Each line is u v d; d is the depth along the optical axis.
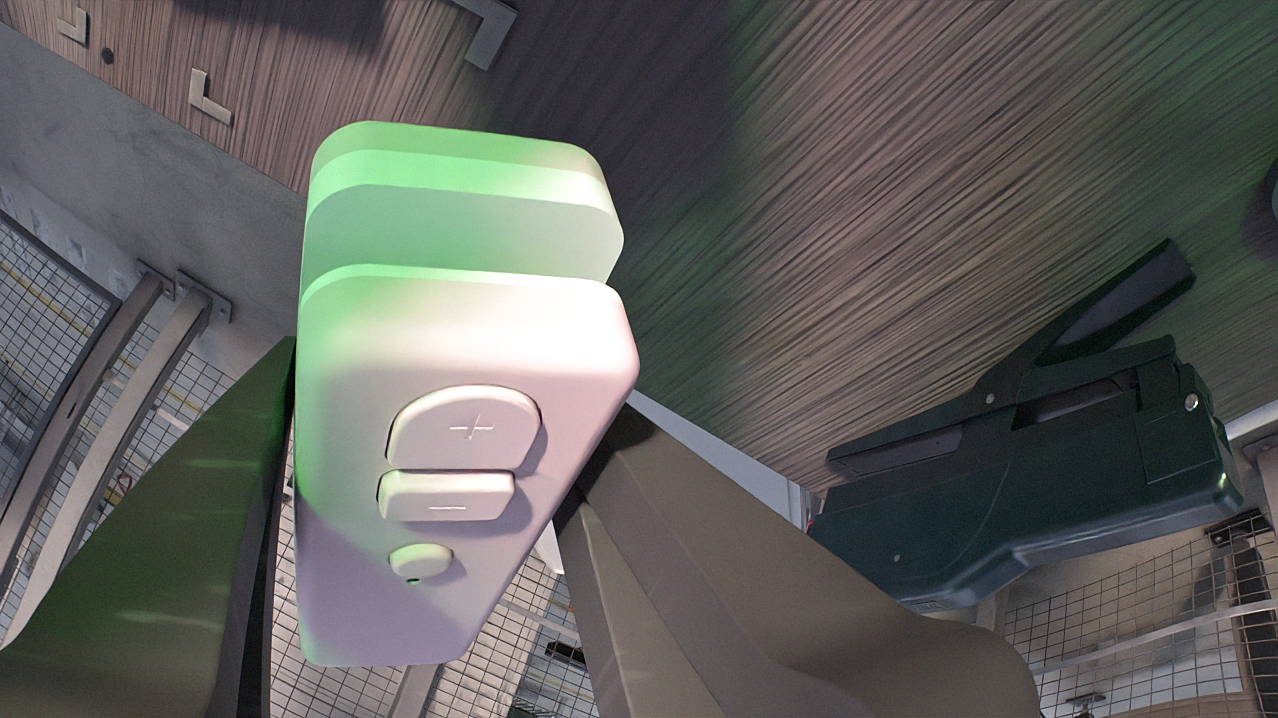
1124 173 0.171
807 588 0.070
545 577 2.023
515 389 0.068
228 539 0.059
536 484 0.083
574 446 0.078
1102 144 0.167
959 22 0.160
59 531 1.277
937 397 0.274
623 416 0.093
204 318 1.694
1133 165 0.167
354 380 0.062
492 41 0.208
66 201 1.577
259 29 0.225
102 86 1.188
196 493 0.063
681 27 0.190
